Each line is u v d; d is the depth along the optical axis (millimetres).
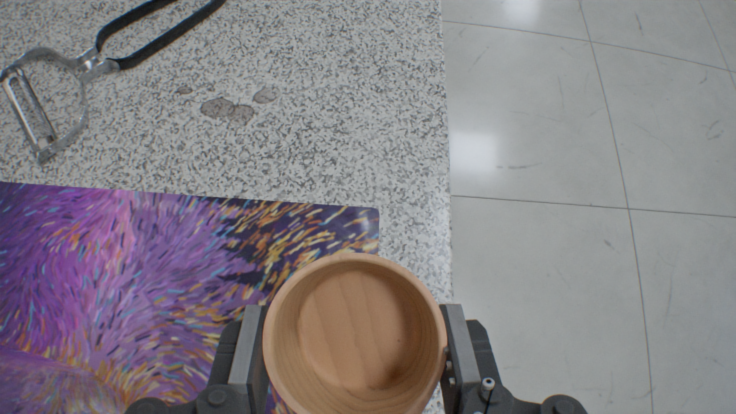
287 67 390
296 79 385
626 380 1192
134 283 309
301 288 173
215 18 408
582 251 1339
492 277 1292
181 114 366
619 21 1749
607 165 1464
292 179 349
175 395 282
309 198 344
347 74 390
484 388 137
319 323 184
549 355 1213
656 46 1714
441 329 158
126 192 335
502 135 1479
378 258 160
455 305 172
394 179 354
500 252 1323
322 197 345
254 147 358
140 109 365
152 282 310
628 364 1210
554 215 1380
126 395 279
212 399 133
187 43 395
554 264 1318
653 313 1273
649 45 1711
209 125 363
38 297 299
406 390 169
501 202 1385
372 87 386
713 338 1248
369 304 184
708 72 1690
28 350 283
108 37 393
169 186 340
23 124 349
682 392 1180
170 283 311
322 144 362
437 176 357
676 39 1746
